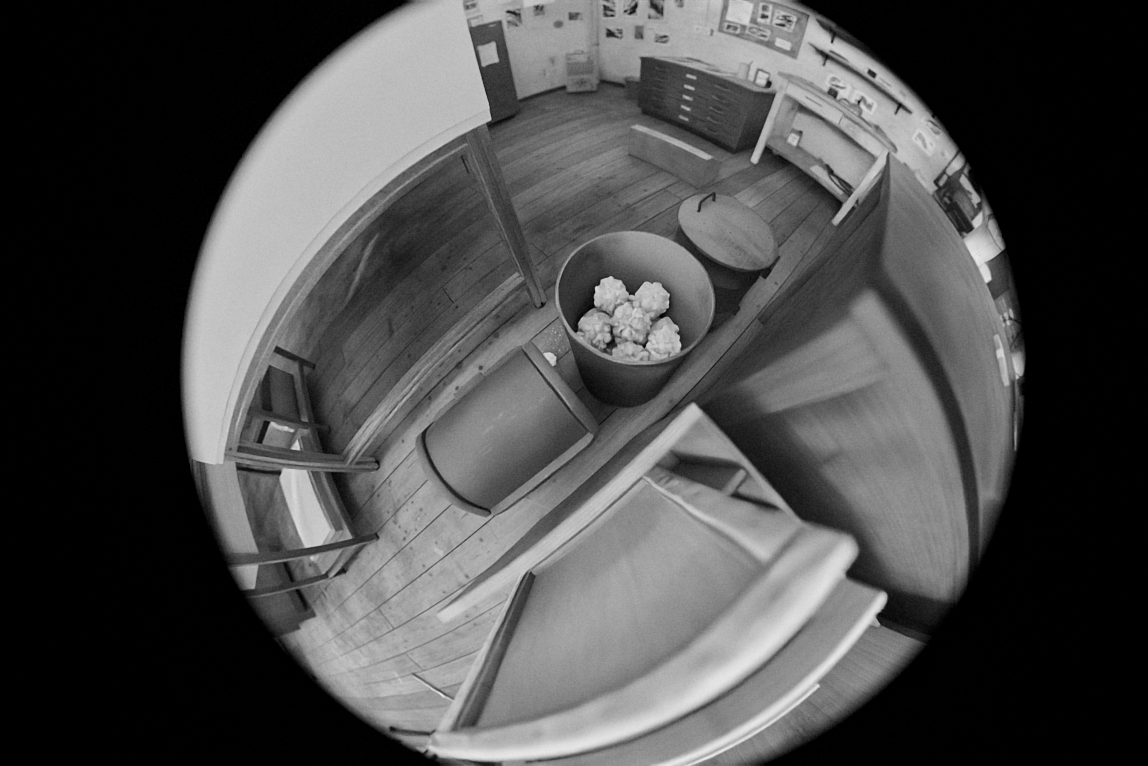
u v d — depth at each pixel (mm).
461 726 64
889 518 204
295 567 642
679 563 219
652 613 173
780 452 400
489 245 1200
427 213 1324
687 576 192
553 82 1837
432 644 653
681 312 745
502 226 626
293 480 643
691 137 1540
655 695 72
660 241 588
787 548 116
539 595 361
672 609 163
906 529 171
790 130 1281
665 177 1344
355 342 1077
